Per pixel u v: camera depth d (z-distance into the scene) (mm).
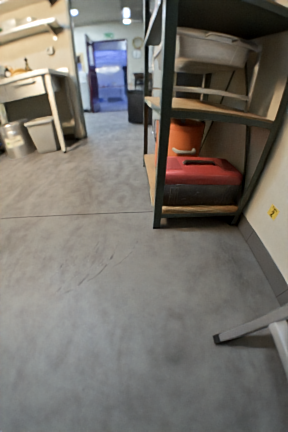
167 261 677
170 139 866
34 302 534
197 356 414
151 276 627
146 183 1136
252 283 582
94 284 601
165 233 793
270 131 480
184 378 371
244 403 299
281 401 279
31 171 1362
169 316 513
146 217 878
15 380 338
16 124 1457
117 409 314
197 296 561
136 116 2574
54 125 1538
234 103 719
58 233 794
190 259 681
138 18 2164
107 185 1122
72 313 516
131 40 3336
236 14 294
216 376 366
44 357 402
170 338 460
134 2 1632
